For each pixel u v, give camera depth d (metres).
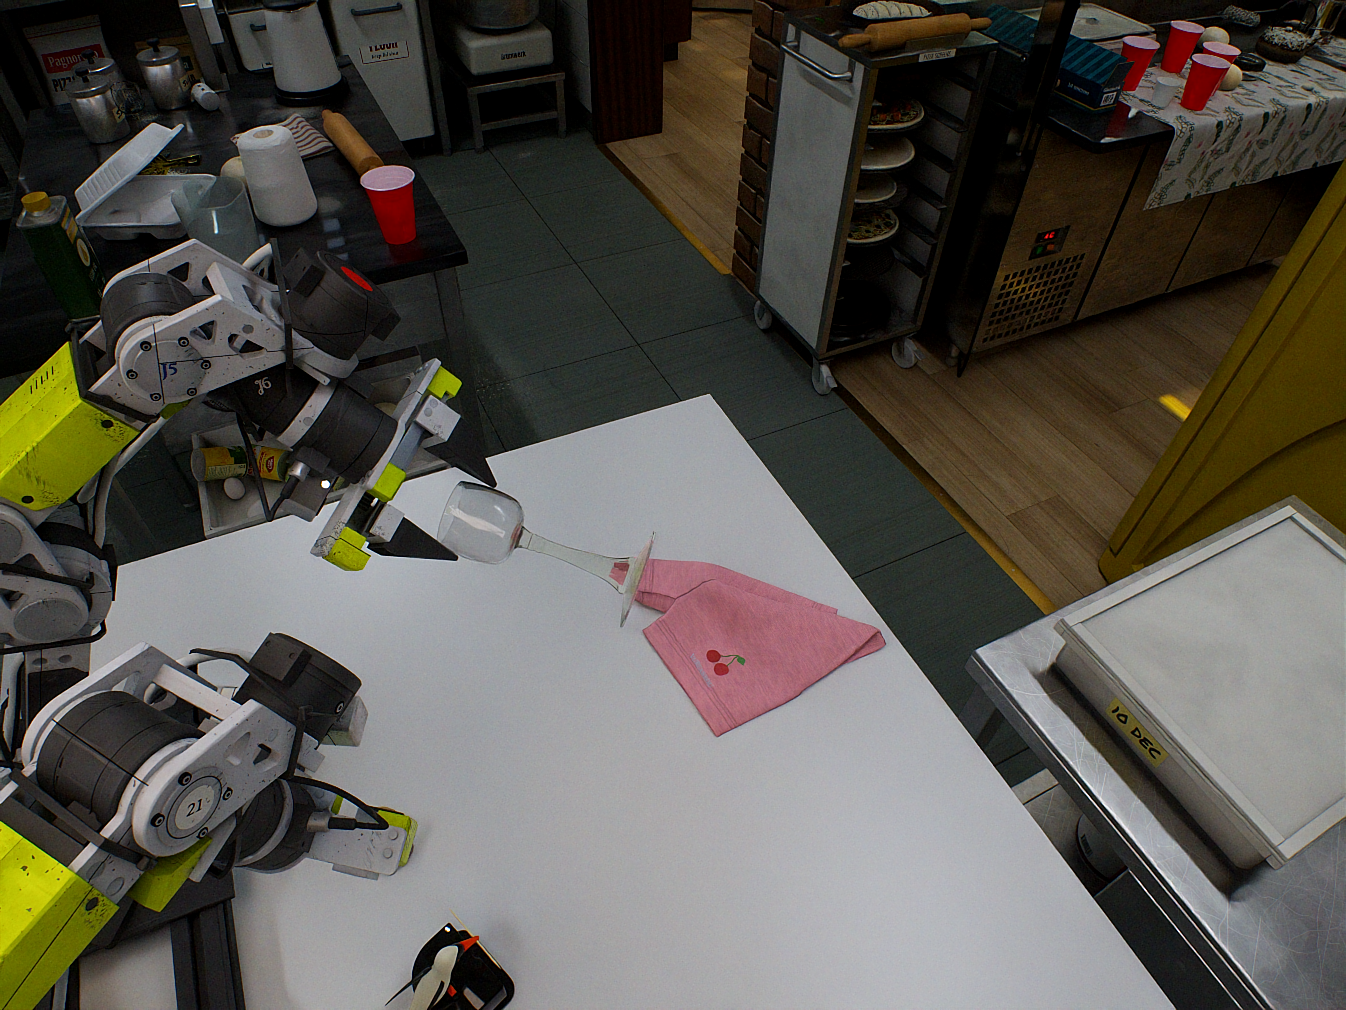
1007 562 2.166
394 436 0.569
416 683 0.890
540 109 4.099
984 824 0.796
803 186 2.304
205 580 0.977
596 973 0.701
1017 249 2.322
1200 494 1.784
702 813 0.800
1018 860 0.772
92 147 1.814
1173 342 2.865
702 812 0.801
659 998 0.689
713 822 0.794
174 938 0.672
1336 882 0.780
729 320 2.884
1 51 3.134
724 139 3.894
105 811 0.335
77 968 0.684
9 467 0.449
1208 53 2.087
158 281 0.476
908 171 2.449
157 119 1.918
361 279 0.539
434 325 1.620
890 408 2.582
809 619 0.924
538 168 3.653
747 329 2.850
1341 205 1.362
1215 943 0.747
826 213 2.248
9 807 0.337
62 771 0.345
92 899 0.329
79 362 0.461
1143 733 0.845
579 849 0.774
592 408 2.553
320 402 0.537
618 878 0.757
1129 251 2.575
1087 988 0.696
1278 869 0.789
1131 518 2.000
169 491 2.282
